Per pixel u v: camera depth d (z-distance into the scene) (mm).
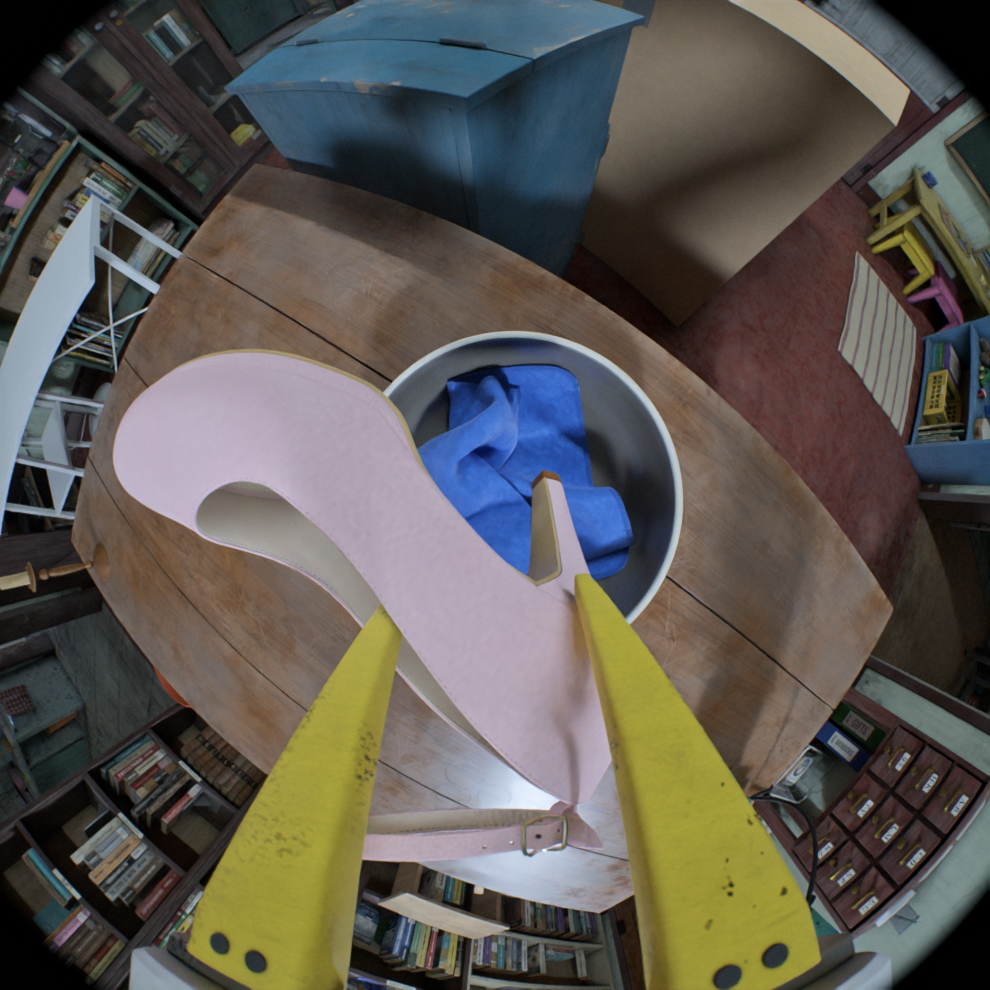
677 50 222
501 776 317
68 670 1248
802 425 982
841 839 363
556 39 143
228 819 708
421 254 294
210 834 680
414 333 298
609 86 251
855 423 964
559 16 138
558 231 556
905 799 274
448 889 868
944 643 961
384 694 81
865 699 619
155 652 334
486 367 272
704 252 648
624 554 279
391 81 153
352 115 208
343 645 316
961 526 834
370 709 72
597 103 274
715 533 295
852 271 914
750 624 298
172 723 875
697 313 984
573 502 263
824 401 970
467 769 318
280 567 315
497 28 143
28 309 327
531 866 325
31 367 329
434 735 317
